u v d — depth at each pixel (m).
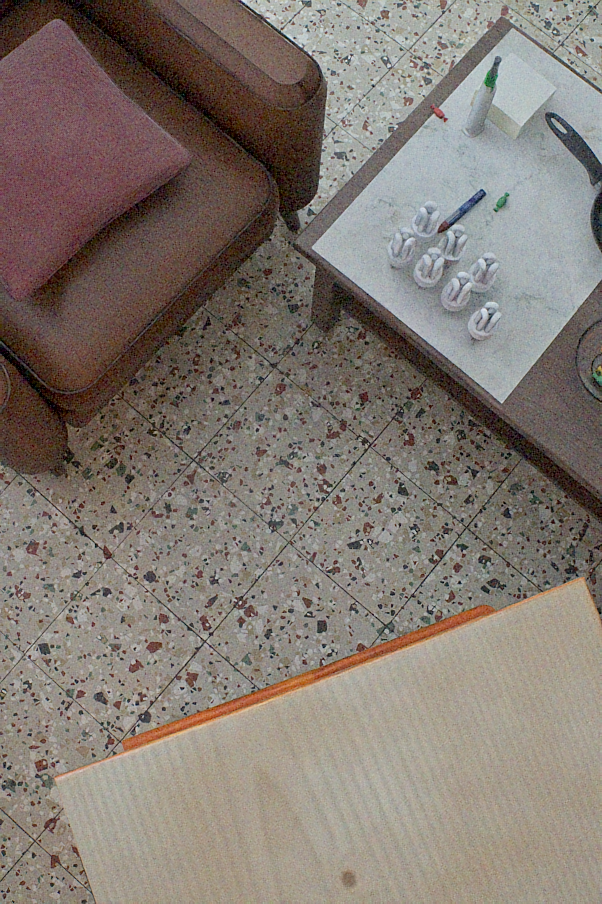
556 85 1.673
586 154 1.596
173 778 0.958
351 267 1.598
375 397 1.999
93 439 1.974
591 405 1.561
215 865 0.942
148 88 1.657
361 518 1.949
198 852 0.944
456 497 1.960
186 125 1.641
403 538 1.943
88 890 1.801
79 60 1.545
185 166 1.545
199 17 1.490
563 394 1.564
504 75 1.616
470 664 0.984
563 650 0.988
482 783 0.961
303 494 1.957
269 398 1.995
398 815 0.954
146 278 1.581
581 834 0.952
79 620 1.901
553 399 1.562
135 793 0.955
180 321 1.806
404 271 1.598
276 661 1.892
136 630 1.899
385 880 0.941
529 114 1.603
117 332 1.569
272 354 2.014
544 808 0.956
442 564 1.933
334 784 0.959
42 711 1.866
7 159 1.490
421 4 2.186
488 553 1.939
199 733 0.967
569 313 1.588
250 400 1.994
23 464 1.642
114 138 1.509
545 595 0.999
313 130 1.572
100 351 1.563
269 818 0.952
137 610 1.907
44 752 1.850
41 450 1.622
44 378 1.558
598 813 0.956
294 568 1.928
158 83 1.664
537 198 1.628
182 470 1.964
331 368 2.010
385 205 1.621
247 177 1.625
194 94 1.651
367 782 0.960
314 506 1.953
